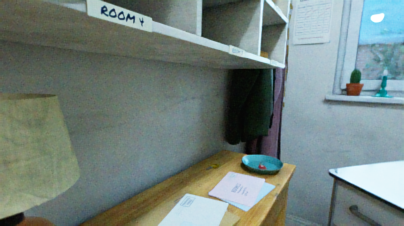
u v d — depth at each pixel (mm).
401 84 1230
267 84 859
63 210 419
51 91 380
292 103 1439
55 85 384
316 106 1360
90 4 174
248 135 998
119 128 505
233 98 904
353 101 1227
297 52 1385
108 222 435
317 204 1425
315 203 1431
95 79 444
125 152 527
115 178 511
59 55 384
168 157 664
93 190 467
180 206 479
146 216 446
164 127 634
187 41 285
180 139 704
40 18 191
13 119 208
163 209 472
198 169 708
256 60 505
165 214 454
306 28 1335
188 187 586
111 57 468
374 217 450
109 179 498
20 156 210
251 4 504
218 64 641
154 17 342
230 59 494
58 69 385
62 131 261
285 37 706
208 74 803
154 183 624
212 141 884
